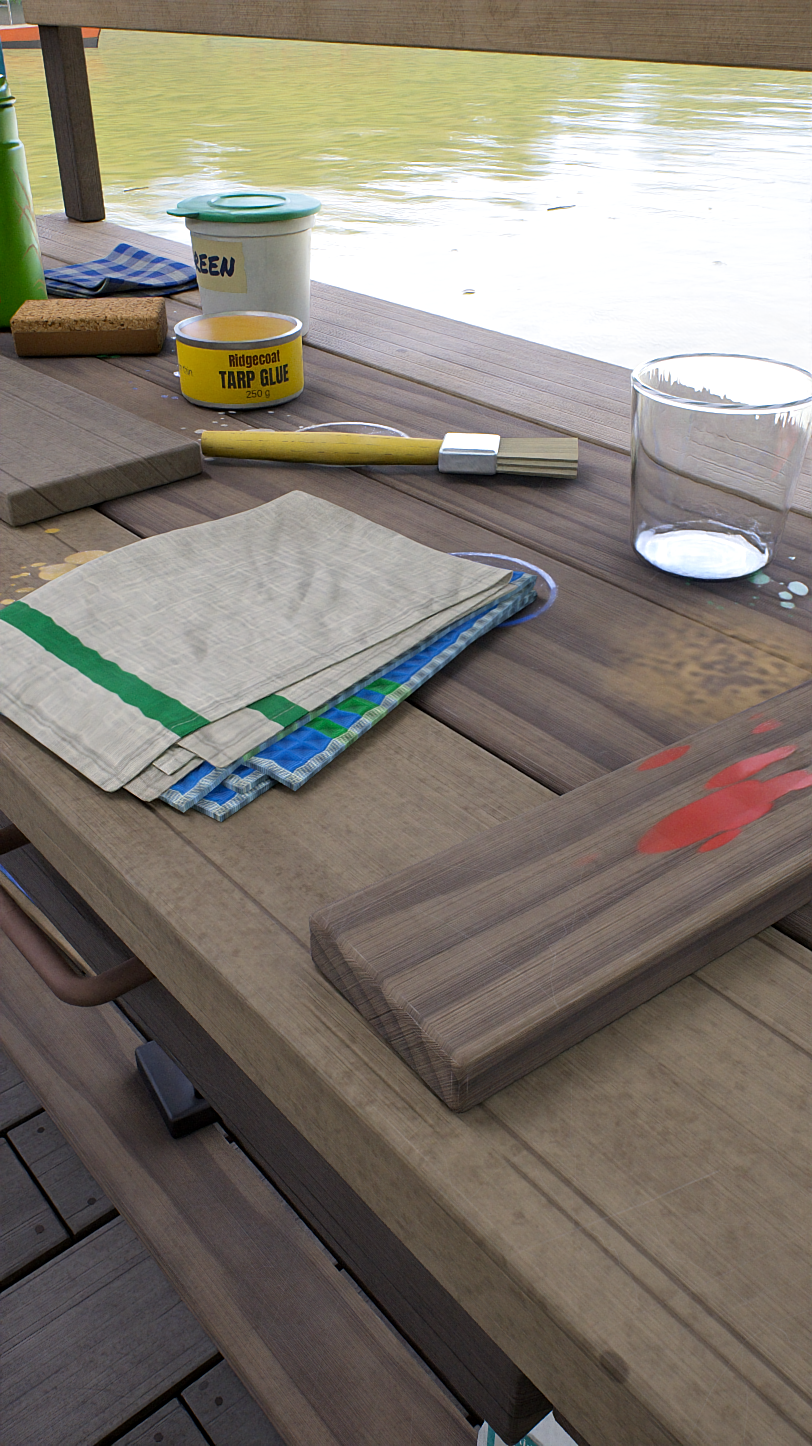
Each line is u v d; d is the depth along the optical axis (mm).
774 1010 336
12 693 468
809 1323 258
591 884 351
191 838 404
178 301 1075
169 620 508
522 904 344
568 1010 312
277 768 426
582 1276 268
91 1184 1285
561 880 353
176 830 407
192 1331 1147
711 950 346
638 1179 289
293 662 478
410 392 833
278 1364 895
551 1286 266
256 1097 466
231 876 387
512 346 934
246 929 365
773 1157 294
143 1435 1067
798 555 599
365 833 406
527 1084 314
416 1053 310
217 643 492
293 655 483
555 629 531
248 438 699
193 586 533
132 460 659
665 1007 337
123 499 663
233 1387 1103
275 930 365
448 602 520
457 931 334
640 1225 279
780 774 399
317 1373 889
